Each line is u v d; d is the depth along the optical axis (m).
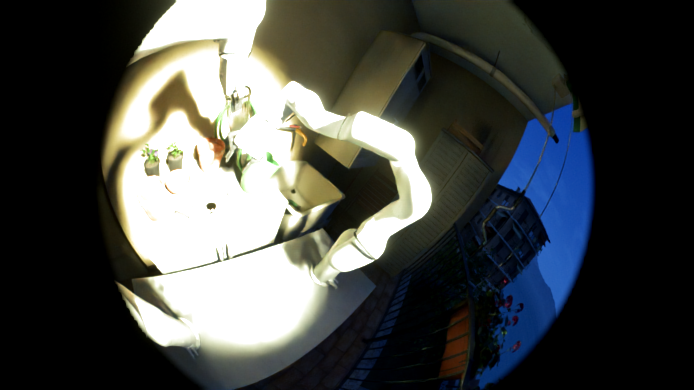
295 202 1.190
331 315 0.496
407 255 1.584
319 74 0.807
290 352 0.291
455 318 0.507
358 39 0.760
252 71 0.504
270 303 0.425
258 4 0.072
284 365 0.233
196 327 0.167
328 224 2.066
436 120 1.561
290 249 0.684
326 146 1.187
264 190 0.633
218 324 0.238
